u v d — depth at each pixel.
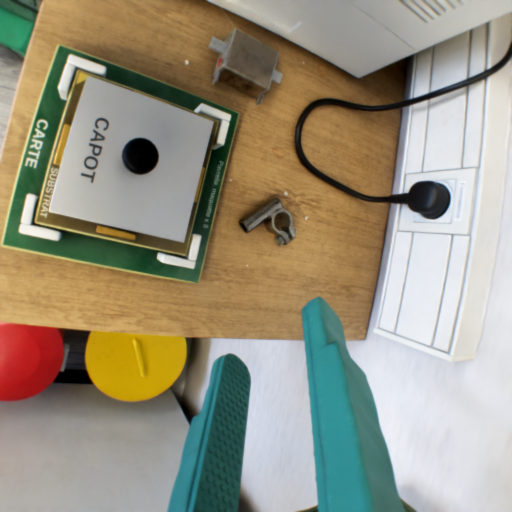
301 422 0.518
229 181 0.325
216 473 0.124
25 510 0.438
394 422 0.367
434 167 0.327
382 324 0.357
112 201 0.223
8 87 0.832
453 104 0.313
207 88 0.306
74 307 0.268
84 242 0.256
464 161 0.296
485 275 0.294
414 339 0.317
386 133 0.421
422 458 0.324
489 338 0.291
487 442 0.269
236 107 0.321
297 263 0.370
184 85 0.296
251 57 0.293
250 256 0.342
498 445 0.260
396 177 0.432
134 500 0.521
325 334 0.139
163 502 0.532
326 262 0.389
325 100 0.360
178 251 0.270
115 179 0.222
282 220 0.354
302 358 0.548
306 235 0.372
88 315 0.274
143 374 0.780
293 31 0.315
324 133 0.373
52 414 0.716
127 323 0.290
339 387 0.108
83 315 0.272
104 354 0.765
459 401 0.304
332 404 0.104
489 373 0.284
